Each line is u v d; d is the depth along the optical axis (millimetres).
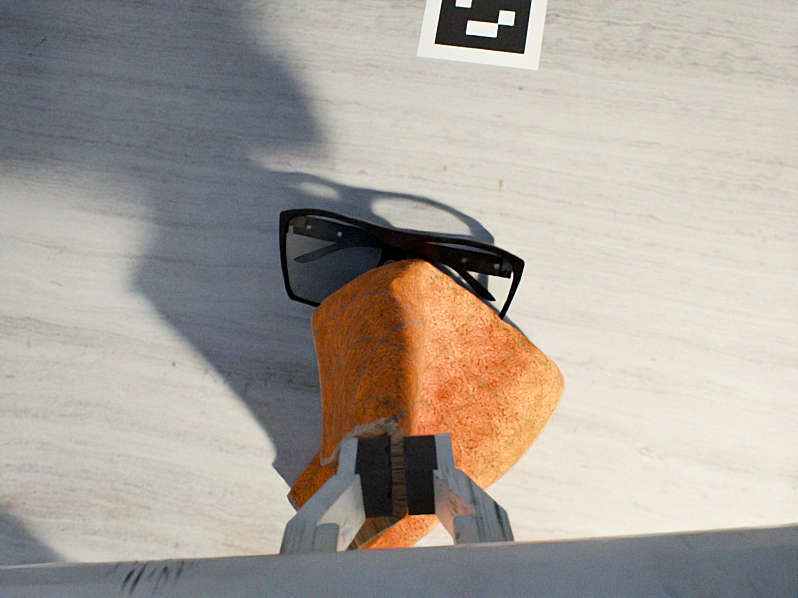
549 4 337
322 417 284
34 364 325
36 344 327
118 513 307
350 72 340
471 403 282
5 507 312
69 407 319
